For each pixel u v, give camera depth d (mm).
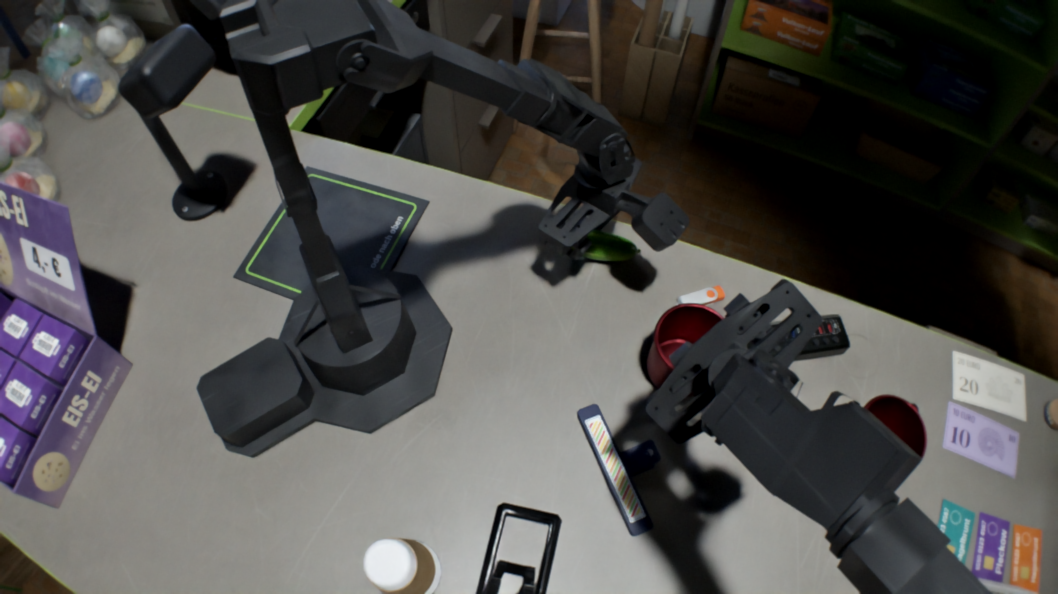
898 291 1862
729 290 759
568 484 650
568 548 619
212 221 813
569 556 615
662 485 648
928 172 1888
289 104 342
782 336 441
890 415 632
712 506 636
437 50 409
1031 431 660
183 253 789
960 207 1910
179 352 721
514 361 716
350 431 677
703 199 2024
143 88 547
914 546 254
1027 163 1608
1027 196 1874
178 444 667
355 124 1086
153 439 668
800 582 594
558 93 500
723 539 620
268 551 614
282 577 601
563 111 521
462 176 842
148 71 536
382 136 1438
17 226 591
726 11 1642
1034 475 632
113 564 598
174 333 733
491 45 1620
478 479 653
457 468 659
